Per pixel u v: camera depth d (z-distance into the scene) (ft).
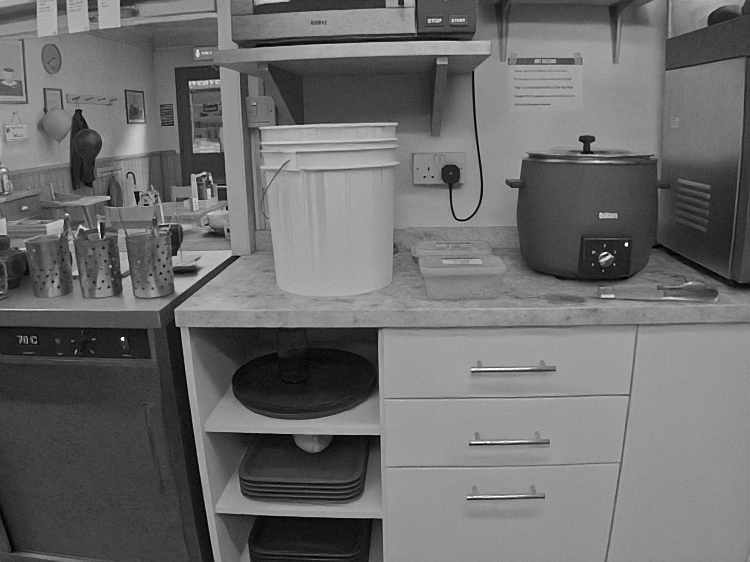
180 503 4.366
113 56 20.445
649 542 4.263
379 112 5.424
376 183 4.056
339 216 3.983
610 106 5.298
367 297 4.096
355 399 4.428
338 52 3.912
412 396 4.039
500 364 3.951
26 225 6.863
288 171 3.956
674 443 4.042
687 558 4.292
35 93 15.828
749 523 4.194
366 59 4.052
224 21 5.012
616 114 5.312
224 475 4.679
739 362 3.868
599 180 4.009
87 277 4.163
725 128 3.960
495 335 3.903
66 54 17.334
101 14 4.750
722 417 3.976
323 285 4.114
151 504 4.491
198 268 5.064
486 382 3.988
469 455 4.132
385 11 3.855
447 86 5.335
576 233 4.126
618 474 4.166
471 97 5.349
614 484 4.144
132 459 4.395
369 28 3.888
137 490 4.466
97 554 4.667
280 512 4.409
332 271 4.084
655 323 3.763
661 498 4.160
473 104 5.286
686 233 4.681
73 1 4.728
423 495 4.232
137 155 22.640
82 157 16.230
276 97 4.515
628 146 5.378
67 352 4.093
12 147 14.894
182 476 4.301
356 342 5.864
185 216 12.135
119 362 4.093
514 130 5.402
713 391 3.930
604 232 4.071
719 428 3.999
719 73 3.984
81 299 4.183
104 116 20.010
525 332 3.888
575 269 4.228
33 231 6.876
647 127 5.324
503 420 4.053
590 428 4.039
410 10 3.845
